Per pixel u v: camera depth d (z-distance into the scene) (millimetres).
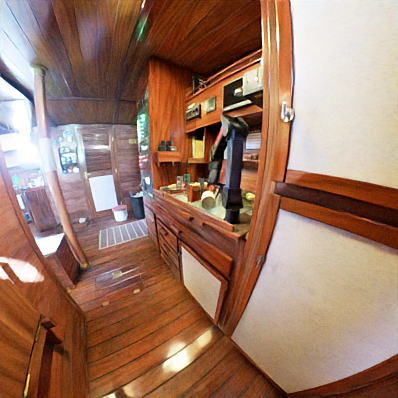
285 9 125
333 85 142
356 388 130
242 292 511
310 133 208
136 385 446
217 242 584
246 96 323
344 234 194
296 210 272
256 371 515
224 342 703
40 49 364
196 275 809
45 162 784
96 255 1499
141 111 1071
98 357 539
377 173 131
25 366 160
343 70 118
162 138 1054
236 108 670
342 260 201
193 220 663
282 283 336
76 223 2279
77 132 1870
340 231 200
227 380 493
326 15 88
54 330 396
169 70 847
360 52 86
